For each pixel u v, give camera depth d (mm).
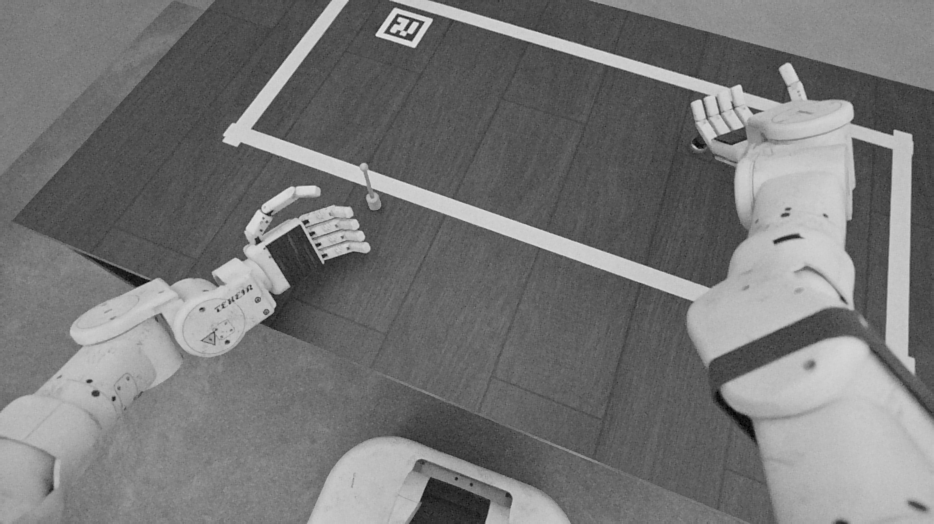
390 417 1364
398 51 971
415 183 838
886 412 268
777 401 276
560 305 745
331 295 748
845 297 384
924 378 702
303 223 698
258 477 1295
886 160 867
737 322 341
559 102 918
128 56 1944
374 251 781
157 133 878
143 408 1368
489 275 765
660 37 994
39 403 450
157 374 575
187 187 830
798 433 270
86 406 476
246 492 1280
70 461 440
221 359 1429
